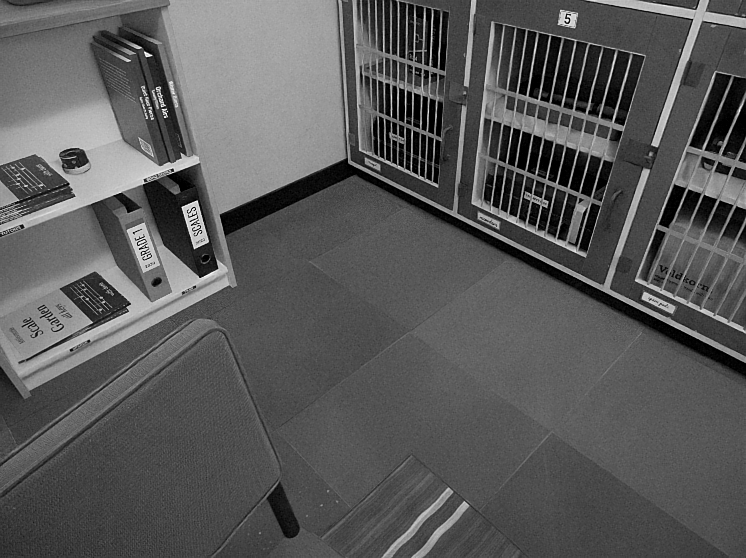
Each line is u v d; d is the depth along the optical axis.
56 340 1.481
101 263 1.729
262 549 1.140
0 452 1.332
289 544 0.661
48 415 1.416
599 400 1.424
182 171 1.639
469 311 1.698
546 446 1.320
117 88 1.411
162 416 0.436
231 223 2.035
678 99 1.232
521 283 1.799
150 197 1.696
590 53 1.855
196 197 1.563
